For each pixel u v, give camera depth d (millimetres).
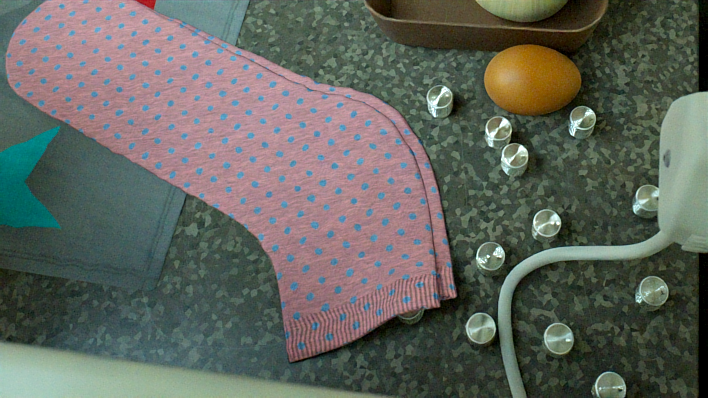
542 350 430
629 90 507
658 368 425
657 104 502
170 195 474
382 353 429
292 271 448
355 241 455
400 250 451
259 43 526
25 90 504
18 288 448
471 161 484
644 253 387
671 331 434
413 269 438
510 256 455
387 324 437
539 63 470
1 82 512
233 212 465
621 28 530
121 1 537
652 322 436
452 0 538
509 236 461
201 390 169
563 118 498
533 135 492
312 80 510
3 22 535
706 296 476
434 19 531
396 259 447
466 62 518
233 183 473
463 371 425
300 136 488
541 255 436
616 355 428
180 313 441
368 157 481
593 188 475
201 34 526
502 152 469
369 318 423
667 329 434
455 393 419
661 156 305
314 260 450
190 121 493
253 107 498
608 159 484
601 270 451
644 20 533
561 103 478
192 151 483
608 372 408
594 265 452
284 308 439
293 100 500
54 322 439
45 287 448
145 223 465
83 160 485
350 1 542
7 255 457
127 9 534
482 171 481
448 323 437
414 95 506
